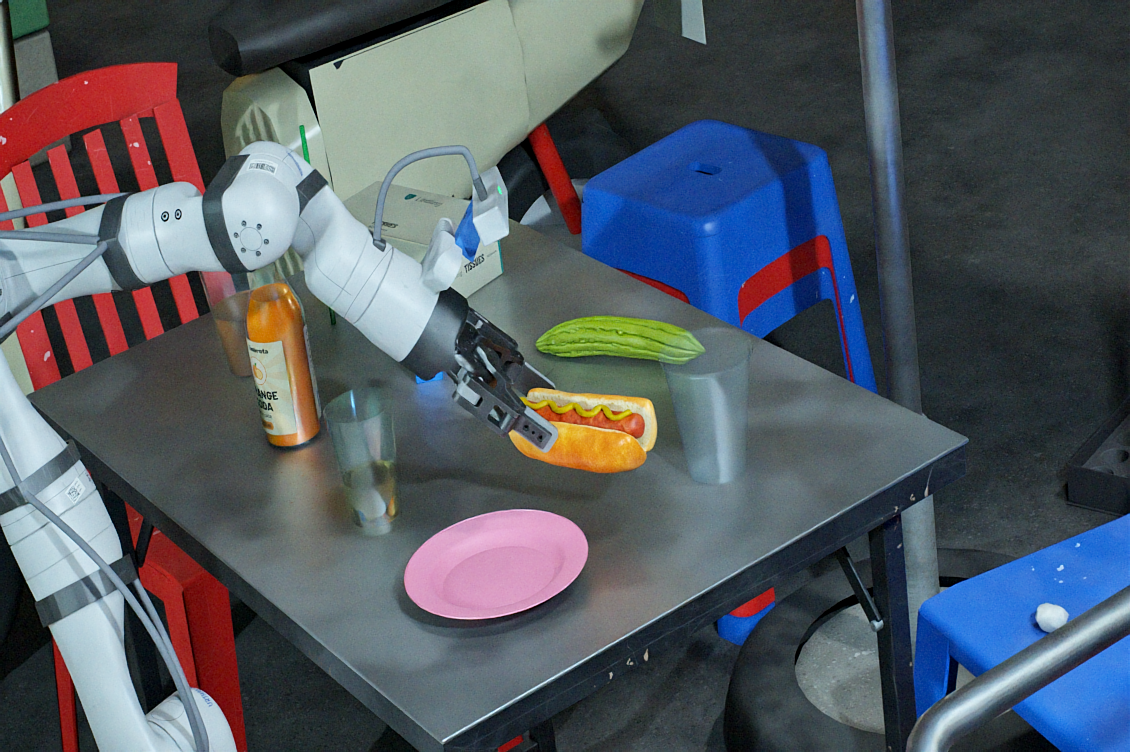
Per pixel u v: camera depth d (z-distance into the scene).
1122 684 2.428
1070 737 2.381
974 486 3.726
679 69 5.509
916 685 2.650
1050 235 4.445
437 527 2.273
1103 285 4.237
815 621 3.354
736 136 3.541
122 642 2.211
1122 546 2.656
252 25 3.621
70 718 3.321
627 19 3.918
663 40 5.694
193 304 3.354
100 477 2.543
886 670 2.379
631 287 2.658
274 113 3.639
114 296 4.919
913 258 4.457
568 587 2.143
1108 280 4.251
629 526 2.217
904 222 2.879
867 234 4.579
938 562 3.273
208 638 2.947
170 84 3.337
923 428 2.283
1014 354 4.072
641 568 2.151
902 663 2.371
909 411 2.316
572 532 2.187
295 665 3.605
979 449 3.820
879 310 4.297
